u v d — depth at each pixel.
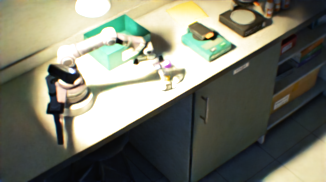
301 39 3.253
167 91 2.551
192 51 2.756
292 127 3.577
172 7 3.021
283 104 3.523
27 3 2.464
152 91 2.551
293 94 3.540
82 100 2.435
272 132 3.546
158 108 2.488
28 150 2.295
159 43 2.800
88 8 2.257
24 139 2.338
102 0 2.268
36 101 2.502
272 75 3.062
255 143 3.482
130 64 2.685
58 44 2.687
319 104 3.728
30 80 2.602
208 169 3.152
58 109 2.031
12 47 2.538
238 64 2.729
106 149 2.645
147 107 2.478
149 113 2.464
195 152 2.955
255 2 2.756
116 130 2.378
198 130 2.856
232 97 2.904
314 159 3.385
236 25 2.826
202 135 2.909
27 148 2.302
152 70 2.654
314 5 3.048
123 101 2.504
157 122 3.068
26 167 2.230
